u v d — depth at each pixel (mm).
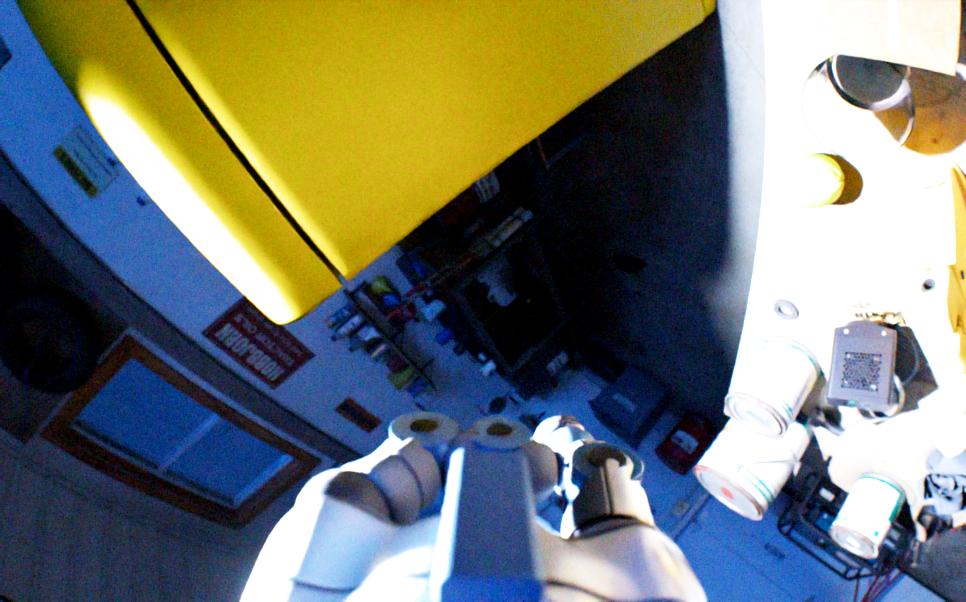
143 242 1501
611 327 2833
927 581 1054
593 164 1751
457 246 2614
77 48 275
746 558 1932
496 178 2056
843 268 347
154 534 1910
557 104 659
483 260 2024
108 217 1362
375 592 55
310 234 514
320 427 2532
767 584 1743
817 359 456
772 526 1990
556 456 114
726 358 1862
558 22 598
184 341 1747
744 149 1063
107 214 1355
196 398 1902
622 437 2787
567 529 99
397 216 576
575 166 1873
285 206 483
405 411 2960
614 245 2073
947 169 180
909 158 221
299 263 519
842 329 341
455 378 3147
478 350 2559
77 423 1581
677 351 2255
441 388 3096
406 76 506
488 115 596
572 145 1529
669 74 1105
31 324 1224
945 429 269
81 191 1246
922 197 198
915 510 375
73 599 983
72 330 1263
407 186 567
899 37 126
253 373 2088
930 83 170
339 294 2248
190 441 2063
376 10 449
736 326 1640
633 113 1347
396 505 90
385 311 2467
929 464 306
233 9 360
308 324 2198
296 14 401
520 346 2852
